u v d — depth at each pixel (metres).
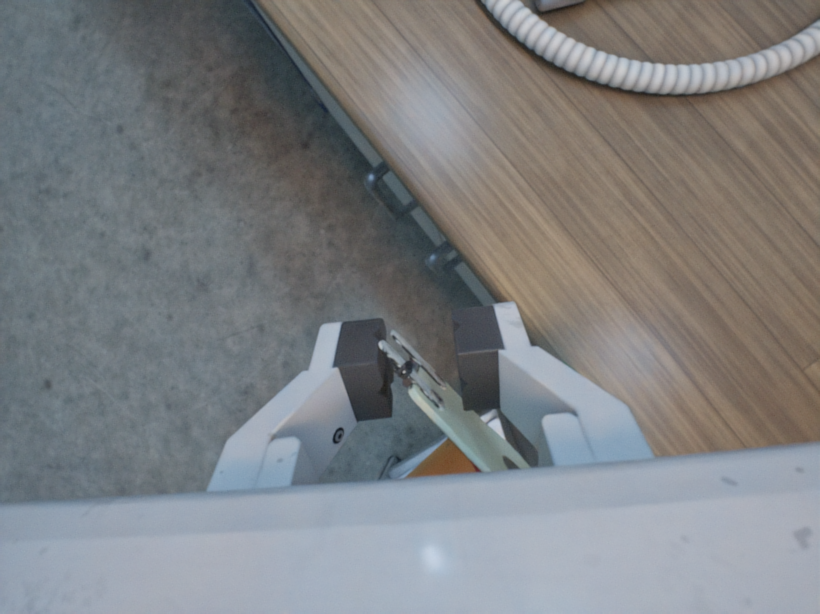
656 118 0.199
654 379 0.197
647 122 0.200
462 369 0.084
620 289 0.200
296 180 1.199
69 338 1.305
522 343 0.081
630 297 0.199
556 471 0.051
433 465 0.091
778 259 0.190
